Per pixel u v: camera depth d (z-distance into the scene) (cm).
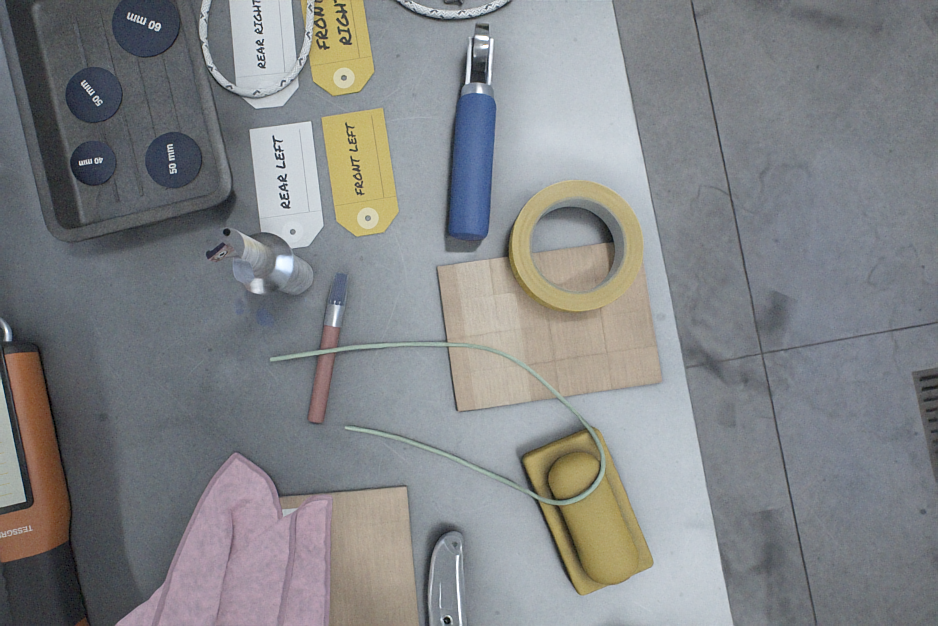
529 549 46.3
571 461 42.7
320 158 47.5
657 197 136.1
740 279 135.4
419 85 47.7
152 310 47.0
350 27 47.8
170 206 44.3
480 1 48.0
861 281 135.3
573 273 46.7
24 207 47.4
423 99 47.7
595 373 46.4
